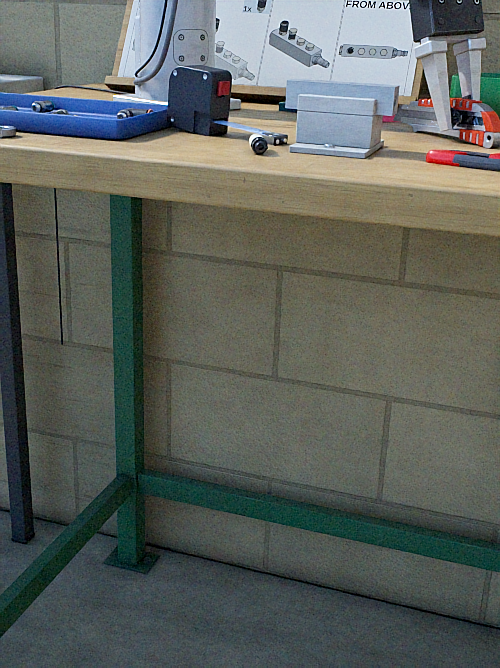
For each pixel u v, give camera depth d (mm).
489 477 1420
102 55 1398
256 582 1601
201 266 1465
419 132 939
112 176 737
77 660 1395
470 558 1399
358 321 1405
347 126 774
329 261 1387
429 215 661
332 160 745
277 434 1524
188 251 1463
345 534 1461
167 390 1569
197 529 1651
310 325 1435
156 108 925
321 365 1452
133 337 1462
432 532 1421
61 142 784
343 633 1479
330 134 781
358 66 1135
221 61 1190
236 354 1498
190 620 1496
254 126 936
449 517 1468
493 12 1191
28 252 1569
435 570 1510
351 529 1454
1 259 1483
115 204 1389
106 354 1587
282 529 1587
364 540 1453
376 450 1471
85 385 1625
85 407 1642
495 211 644
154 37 1012
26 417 1618
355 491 1511
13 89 1352
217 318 1487
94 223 1505
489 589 1488
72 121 810
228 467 1581
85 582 1583
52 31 1412
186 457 1604
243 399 1523
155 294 1512
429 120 922
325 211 686
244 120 982
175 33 1004
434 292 1348
